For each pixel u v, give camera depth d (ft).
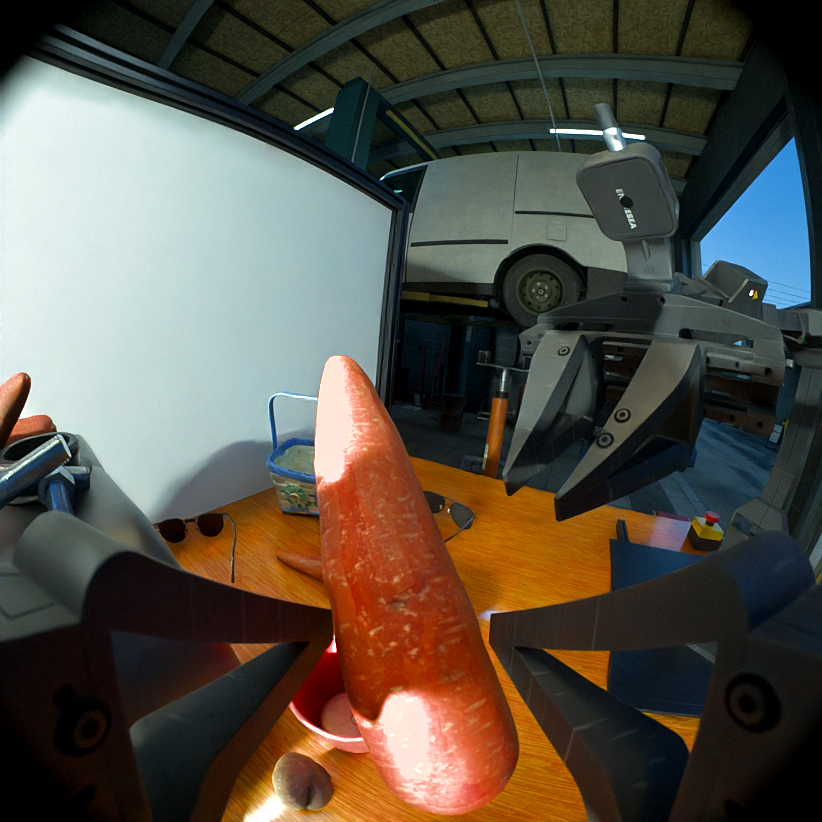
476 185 7.715
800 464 0.587
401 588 0.212
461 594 0.233
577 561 1.572
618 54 3.620
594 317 0.502
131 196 0.866
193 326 1.443
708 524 1.492
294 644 0.194
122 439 1.163
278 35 4.263
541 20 3.435
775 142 2.263
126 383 1.150
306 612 0.204
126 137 0.680
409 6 3.270
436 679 0.169
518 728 0.624
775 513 0.643
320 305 2.274
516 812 0.327
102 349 0.994
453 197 8.090
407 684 0.166
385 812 0.347
